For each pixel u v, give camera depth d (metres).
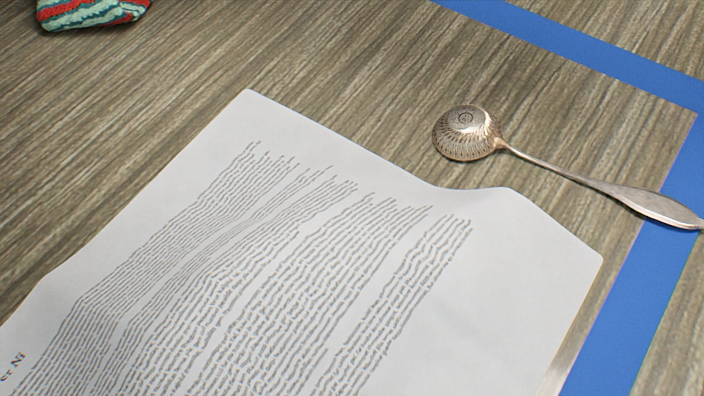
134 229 0.537
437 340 0.469
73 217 0.548
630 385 0.472
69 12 0.662
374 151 0.594
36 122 0.607
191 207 0.551
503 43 0.681
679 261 0.533
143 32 0.681
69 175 0.573
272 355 0.445
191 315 0.441
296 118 0.615
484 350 0.476
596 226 0.552
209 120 0.613
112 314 0.466
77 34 0.678
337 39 0.680
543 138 0.607
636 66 0.665
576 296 0.510
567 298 0.507
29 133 0.600
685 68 0.665
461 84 0.646
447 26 0.695
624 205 0.565
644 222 0.554
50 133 0.600
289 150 0.591
